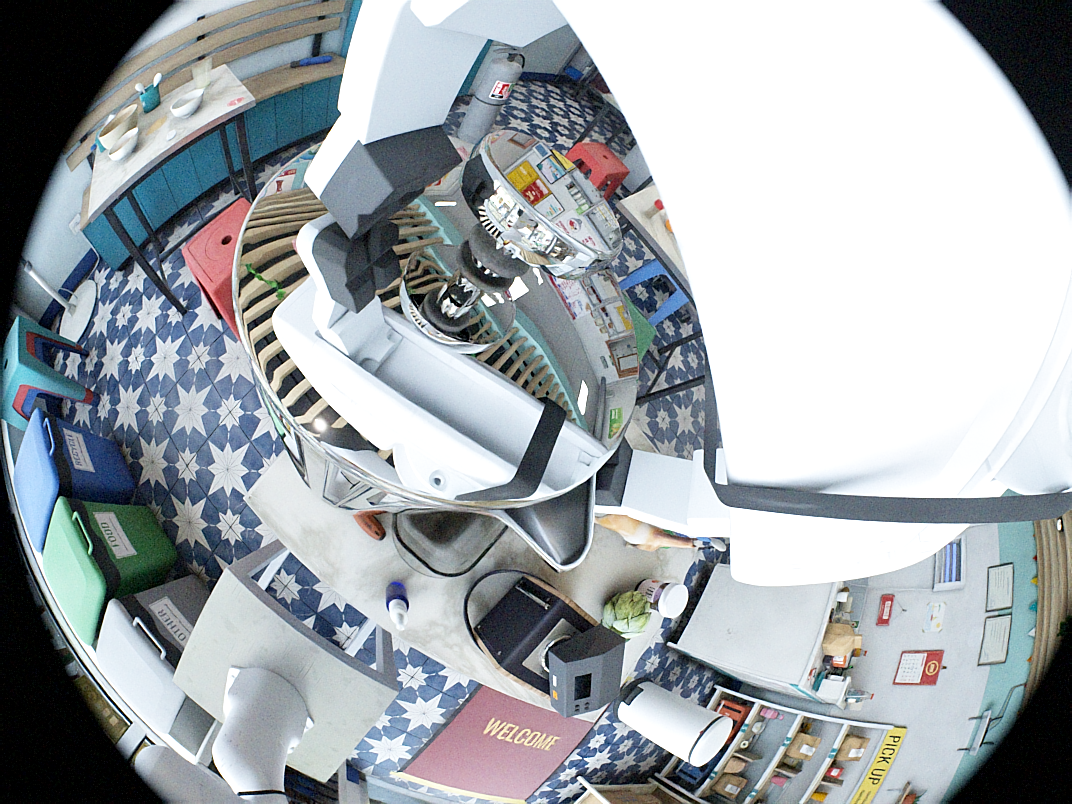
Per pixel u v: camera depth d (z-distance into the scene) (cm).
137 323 48.0
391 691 36.9
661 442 176.3
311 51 58.2
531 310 6.7
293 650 30.6
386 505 5.8
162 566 38.7
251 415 80.5
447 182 6.2
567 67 212.8
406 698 82.1
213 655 20.3
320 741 24.8
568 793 92.6
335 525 36.4
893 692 63.8
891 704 57.8
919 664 61.0
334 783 28.9
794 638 96.1
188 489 59.6
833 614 91.9
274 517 31.6
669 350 185.1
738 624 126.4
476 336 5.5
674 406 188.8
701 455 8.2
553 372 6.6
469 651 40.8
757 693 151.2
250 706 16.4
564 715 28.5
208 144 45.2
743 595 138.6
